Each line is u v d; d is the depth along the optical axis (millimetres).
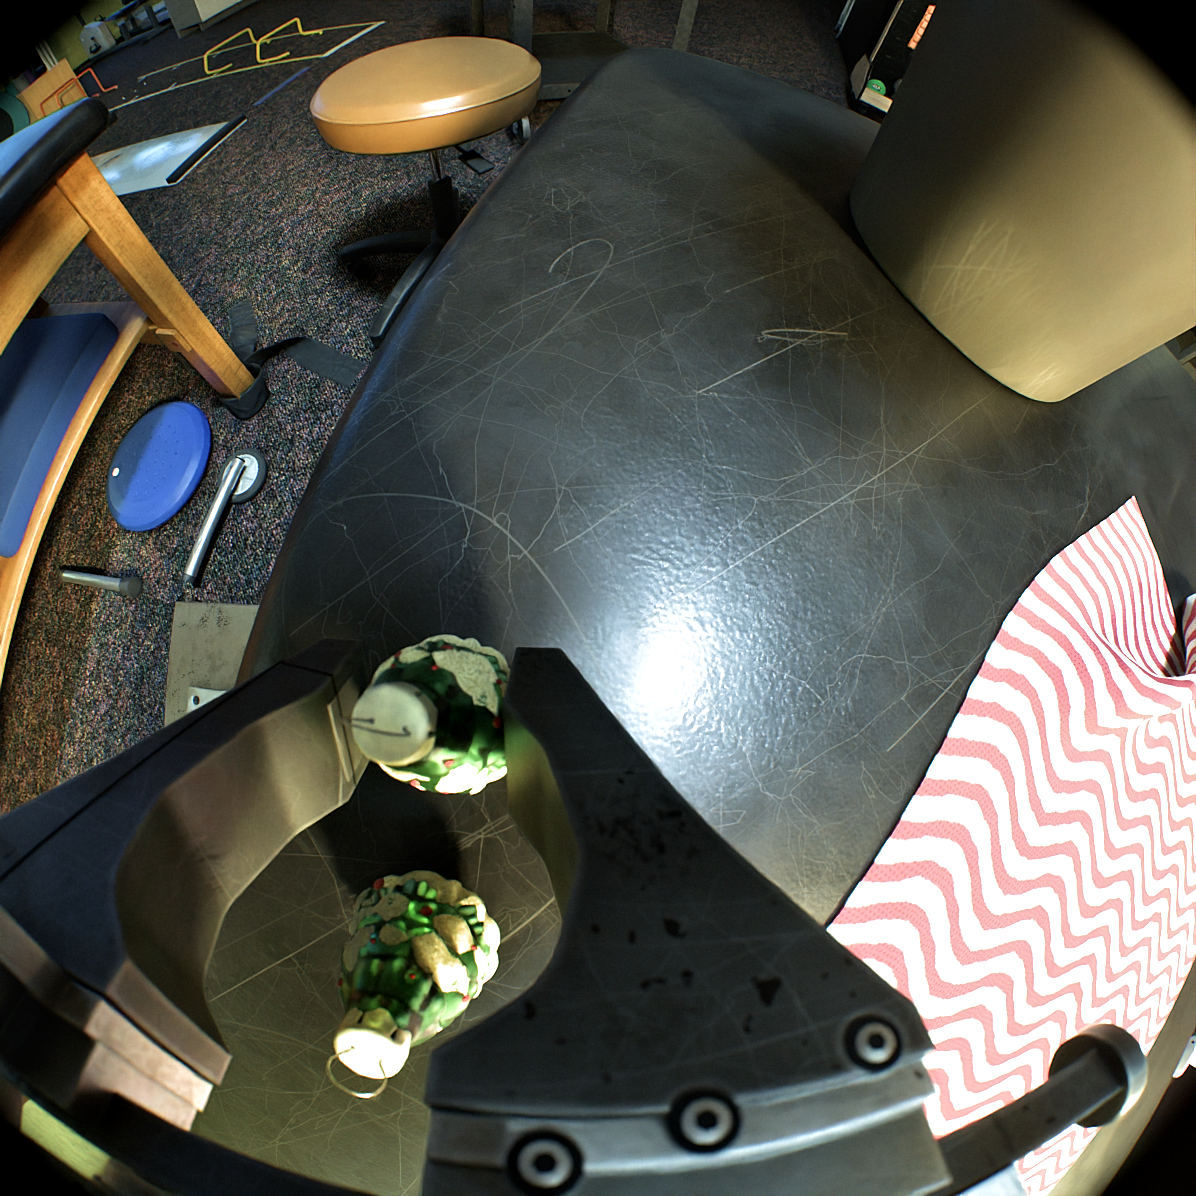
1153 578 162
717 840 51
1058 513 159
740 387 150
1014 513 155
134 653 799
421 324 150
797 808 126
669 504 140
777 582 138
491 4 1556
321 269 1016
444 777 86
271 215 1053
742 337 155
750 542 140
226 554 861
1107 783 136
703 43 1551
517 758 77
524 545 134
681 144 182
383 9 1526
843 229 178
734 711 130
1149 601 158
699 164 178
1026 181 84
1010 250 110
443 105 467
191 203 1059
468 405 142
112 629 801
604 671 129
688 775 126
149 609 821
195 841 52
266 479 898
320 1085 96
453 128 506
